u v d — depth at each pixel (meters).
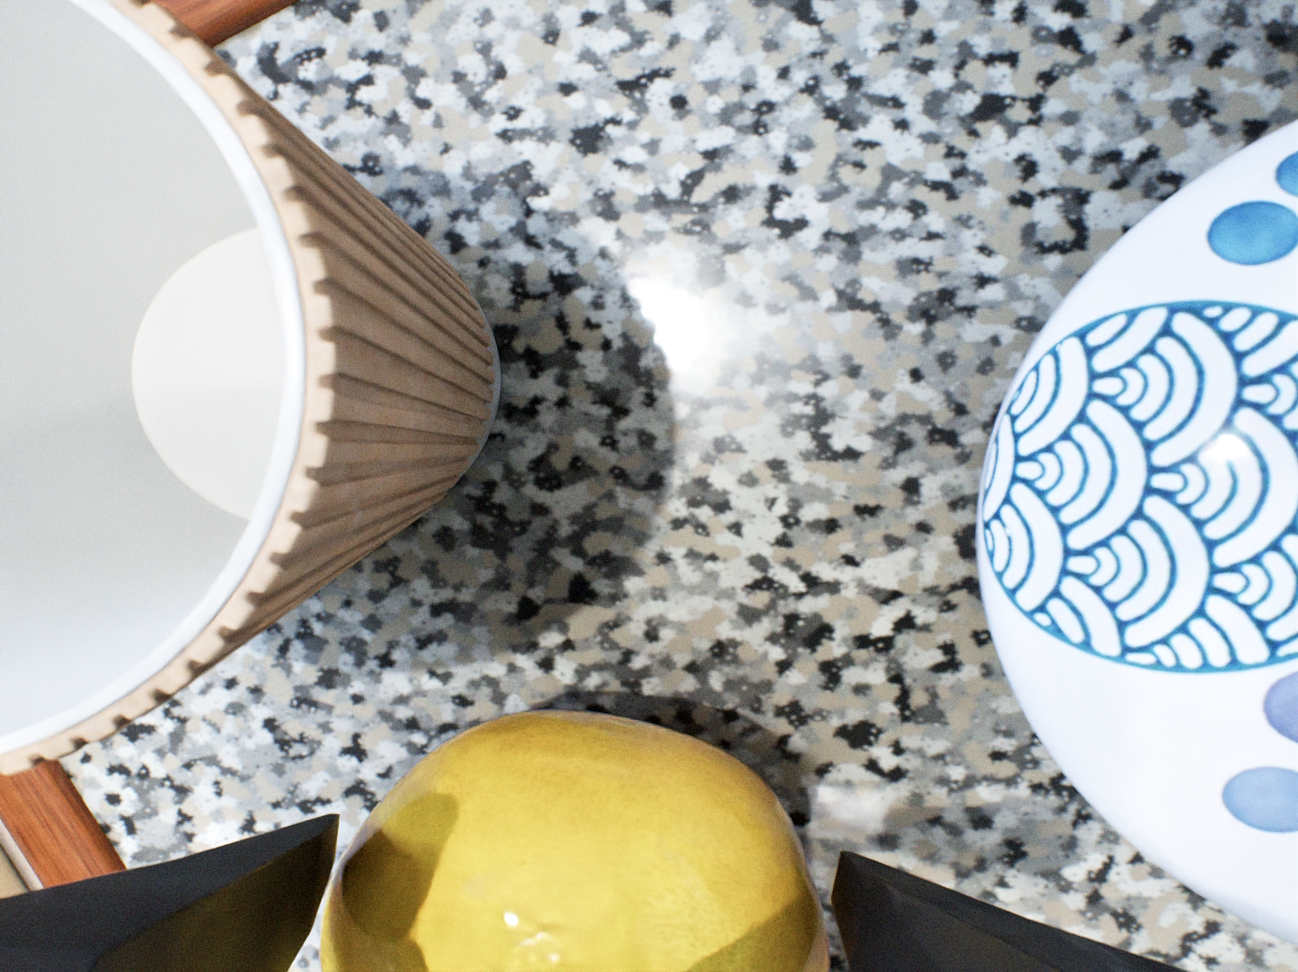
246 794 0.229
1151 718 0.117
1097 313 0.118
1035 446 0.120
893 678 0.208
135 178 0.182
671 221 0.207
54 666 0.141
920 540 0.205
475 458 0.215
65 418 0.204
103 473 0.206
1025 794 0.206
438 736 0.222
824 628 0.209
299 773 0.227
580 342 0.211
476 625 0.219
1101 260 0.123
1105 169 0.195
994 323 0.200
